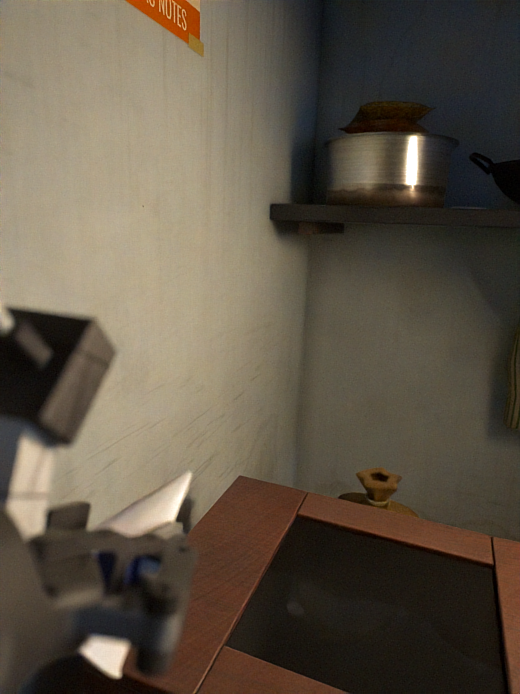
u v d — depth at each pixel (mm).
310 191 1178
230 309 824
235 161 771
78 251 472
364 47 1085
